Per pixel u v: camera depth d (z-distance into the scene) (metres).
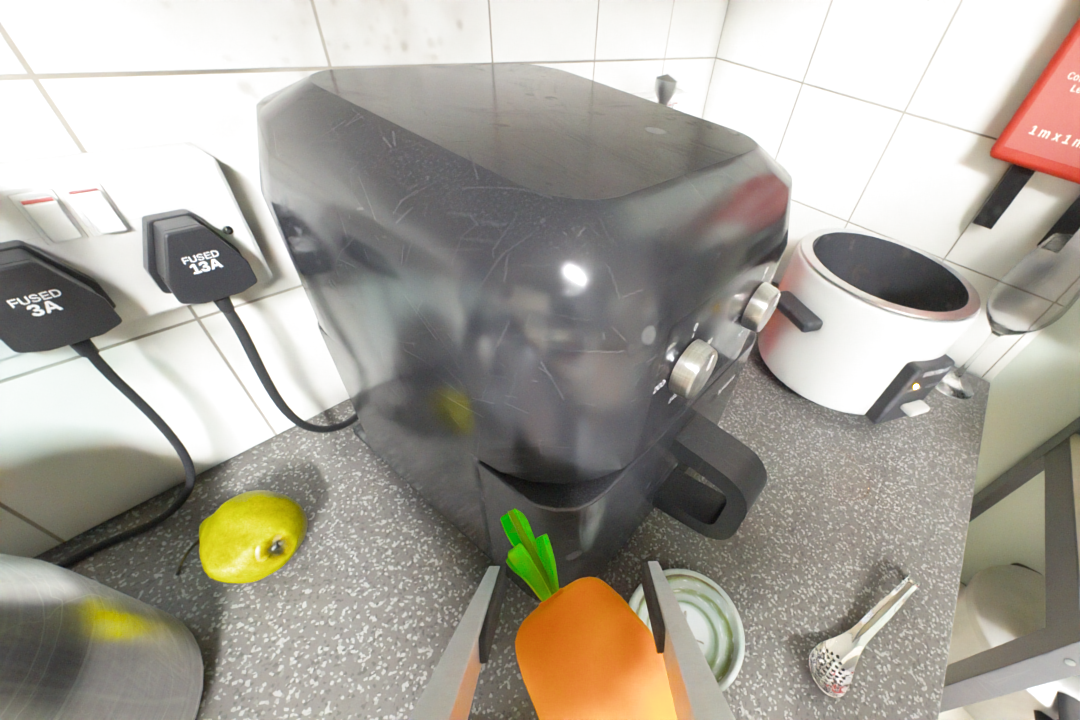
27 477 0.300
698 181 0.214
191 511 0.367
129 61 0.244
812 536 0.443
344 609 0.334
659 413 0.249
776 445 0.524
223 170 0.298
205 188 0.270
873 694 0.349
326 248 0.218
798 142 0.680
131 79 0.248
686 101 0.627
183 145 0.272
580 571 0.305
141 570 0.332
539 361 0.178
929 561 0.444
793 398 0.590
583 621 0.125
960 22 0.518
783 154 0.701
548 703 0.121
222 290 0.282
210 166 0.267
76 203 0.230
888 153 0.621
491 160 0.184
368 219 0.191
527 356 0.176
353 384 0.327
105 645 0.223
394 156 0.188
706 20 0.623
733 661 0.332
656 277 0.179
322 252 0.224
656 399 0.231
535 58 0.441
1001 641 0.657
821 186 0.692
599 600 0.132
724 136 0.272
